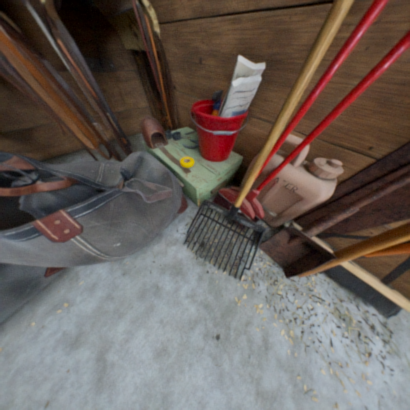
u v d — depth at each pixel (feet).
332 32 0.611
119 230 1.112
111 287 1.540
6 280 1.151
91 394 1.059
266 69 1.357
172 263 1.745
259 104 1.610
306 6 1.002
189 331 1.326
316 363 1.222
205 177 1.806
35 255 0.842
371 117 1.030
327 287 1.641
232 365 1.193
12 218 1.080
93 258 1.012
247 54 1.405
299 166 1.396
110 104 3.377
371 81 0.739
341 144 1.256
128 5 1.629
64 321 1.332
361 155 1.196
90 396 1.053
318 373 1.183
